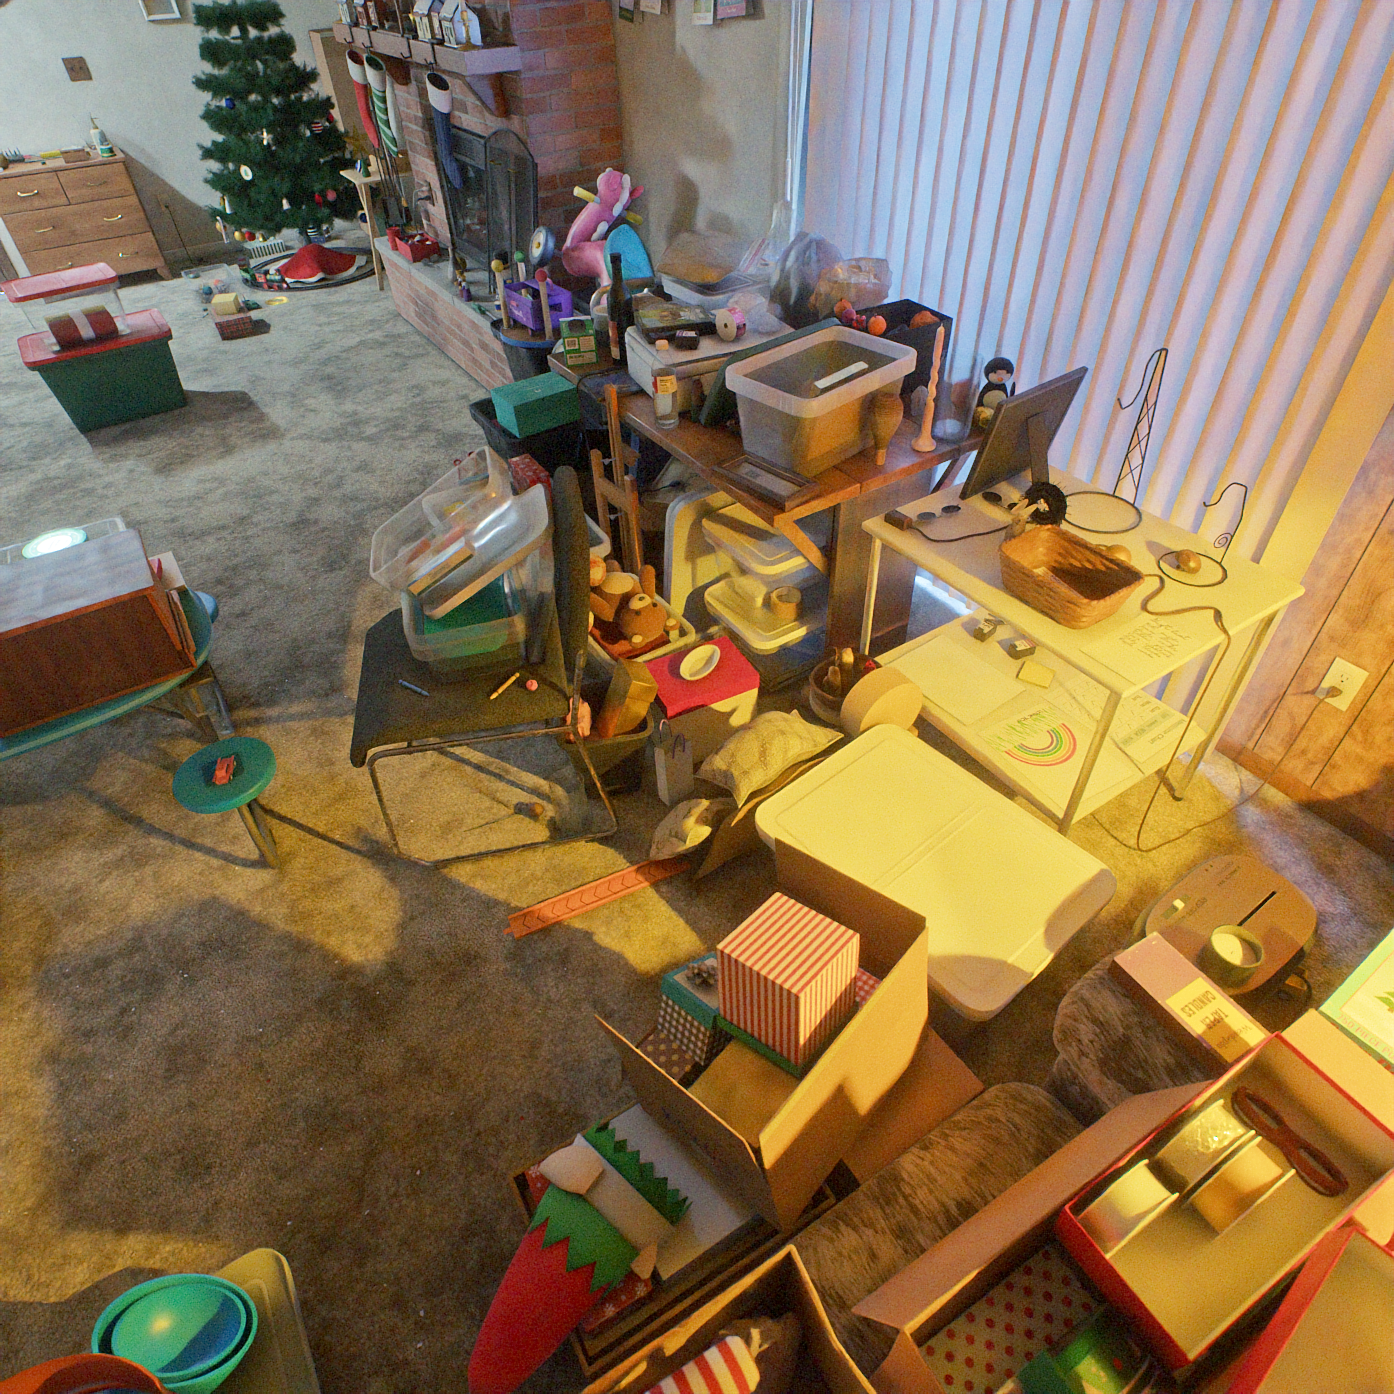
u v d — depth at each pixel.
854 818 1.807
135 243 5.613
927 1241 1.143
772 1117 1.154
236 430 4.048
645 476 3.001
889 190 2.424
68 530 2.632
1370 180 1.515
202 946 2.000
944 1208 1.172
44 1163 1.660
